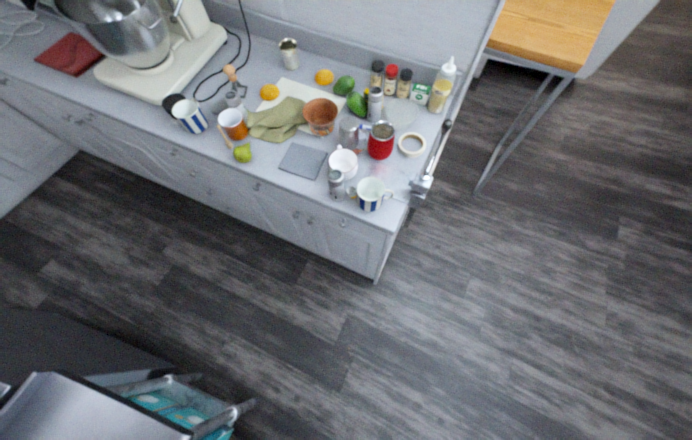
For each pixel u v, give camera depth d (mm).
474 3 885
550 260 1788
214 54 1280
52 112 1564
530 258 1795
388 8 995
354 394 1516
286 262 1819
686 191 1959
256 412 1497
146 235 1922
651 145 2113
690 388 1520
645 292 1704
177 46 1218
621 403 1492
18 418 817
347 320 1665
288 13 1177
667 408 1486
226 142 1045
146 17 992
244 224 1938
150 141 1279
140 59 1068
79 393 833
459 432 1446
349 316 1674
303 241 1634
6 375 858
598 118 2229
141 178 2110
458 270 1772
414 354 1586
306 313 1687
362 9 1035
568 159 2087
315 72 1223
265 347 1618
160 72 1159
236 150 992
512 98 2343
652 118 2210
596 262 1778
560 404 1489
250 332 1653
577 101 2305
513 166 2077
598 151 2107
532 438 1436
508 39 1163
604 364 1559
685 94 2289
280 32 1241
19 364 940
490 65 2504
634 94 2310
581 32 1159
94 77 1226
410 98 1127
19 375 879
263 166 1029
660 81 2352
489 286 1729
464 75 1073
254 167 1028
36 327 1304
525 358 1571
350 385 1533
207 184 1473
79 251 1888
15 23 1347
